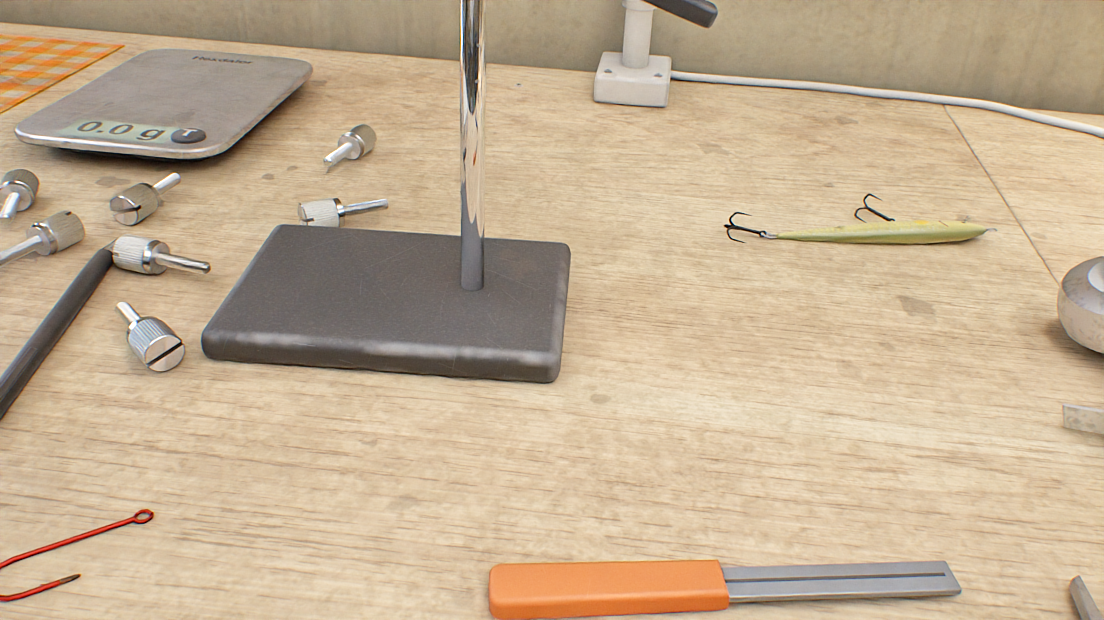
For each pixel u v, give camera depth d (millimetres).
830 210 528
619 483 329
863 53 695
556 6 705
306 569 290
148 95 581
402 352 371
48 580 282
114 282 427
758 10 689
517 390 372
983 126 656
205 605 276
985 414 373
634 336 409
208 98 581
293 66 641
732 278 457
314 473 326
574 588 277
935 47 687
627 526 312
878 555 306
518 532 307
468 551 299
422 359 371
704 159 582
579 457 340
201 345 388
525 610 274
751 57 706
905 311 438
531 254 438
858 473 340
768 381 385
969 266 479
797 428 360
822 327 423
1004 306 446
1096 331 393
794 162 585
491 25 718
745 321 424
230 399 359
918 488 334
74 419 345
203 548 295
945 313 438
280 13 734
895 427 363
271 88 602
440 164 557
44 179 515
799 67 706
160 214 486
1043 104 697
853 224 496
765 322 424
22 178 481
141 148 515
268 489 319
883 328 424
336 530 304
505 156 572
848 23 686
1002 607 290
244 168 540
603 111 647
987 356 409
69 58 687
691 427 358
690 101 672
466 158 377
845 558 304
